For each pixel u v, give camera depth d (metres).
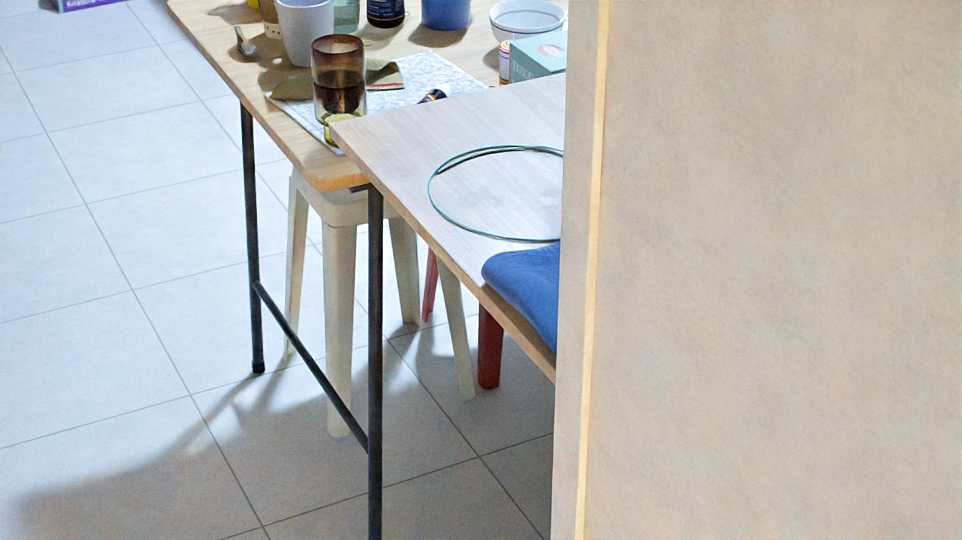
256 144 3.571
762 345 0.971
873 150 0.819
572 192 1.151
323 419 2.658
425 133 1.736
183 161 3.497
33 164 3.486
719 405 1.041
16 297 2.998
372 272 2.073
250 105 2.081
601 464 1.244
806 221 0.893
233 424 2.646
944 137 0.764
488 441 2.605
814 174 0.874
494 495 2.483
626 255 1.113
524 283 1.399
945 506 0.837
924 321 0.815
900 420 0.856
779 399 0.969
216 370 2.785
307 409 2.683
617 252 1.125
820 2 0.830
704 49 0.948
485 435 2.619
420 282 3.046
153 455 2.571
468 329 2.901
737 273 0.978
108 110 3.731
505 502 2.468
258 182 3.409
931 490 0.845
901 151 0.798
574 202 1.152
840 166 0.850
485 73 2.164
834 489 0.936
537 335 1.383
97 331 2.895
